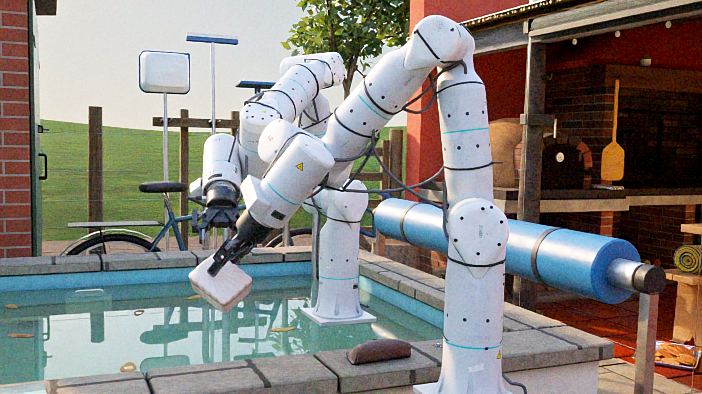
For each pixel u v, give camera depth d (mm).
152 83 5029
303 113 2095
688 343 4205
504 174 5184
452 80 1476
